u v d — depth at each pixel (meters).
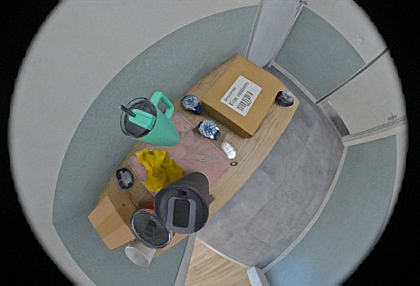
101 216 0.208
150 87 0.274
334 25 0.295
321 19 0.359
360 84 0.439
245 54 0.550
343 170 0.865
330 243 0.383
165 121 0.224
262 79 0.328
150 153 0.352
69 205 0.181
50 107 0.071
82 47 0.074
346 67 0.486
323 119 1.157
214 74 0.416
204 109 0.366
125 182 0.325
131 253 0.192
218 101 0.313
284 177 1.037
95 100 0.161
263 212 0.968
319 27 0.447
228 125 0.347
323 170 1.011
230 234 0.929
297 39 0.762
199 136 0.365
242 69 0.337
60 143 0.117
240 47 0.451
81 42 0.066
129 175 0.331
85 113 0.154
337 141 1.078
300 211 0.928
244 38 0.406
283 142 1.117
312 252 0.481
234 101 0.312
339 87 0.726
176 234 0.297
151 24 0.140
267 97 0.313
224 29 0.285
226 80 0.328
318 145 1.086
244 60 0.347
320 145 1.084
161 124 0.205
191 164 0.347
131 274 0.199
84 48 0.078
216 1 0.169
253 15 0.292
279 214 0.947
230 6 0.205
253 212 0.976
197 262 0.839
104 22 0.073
